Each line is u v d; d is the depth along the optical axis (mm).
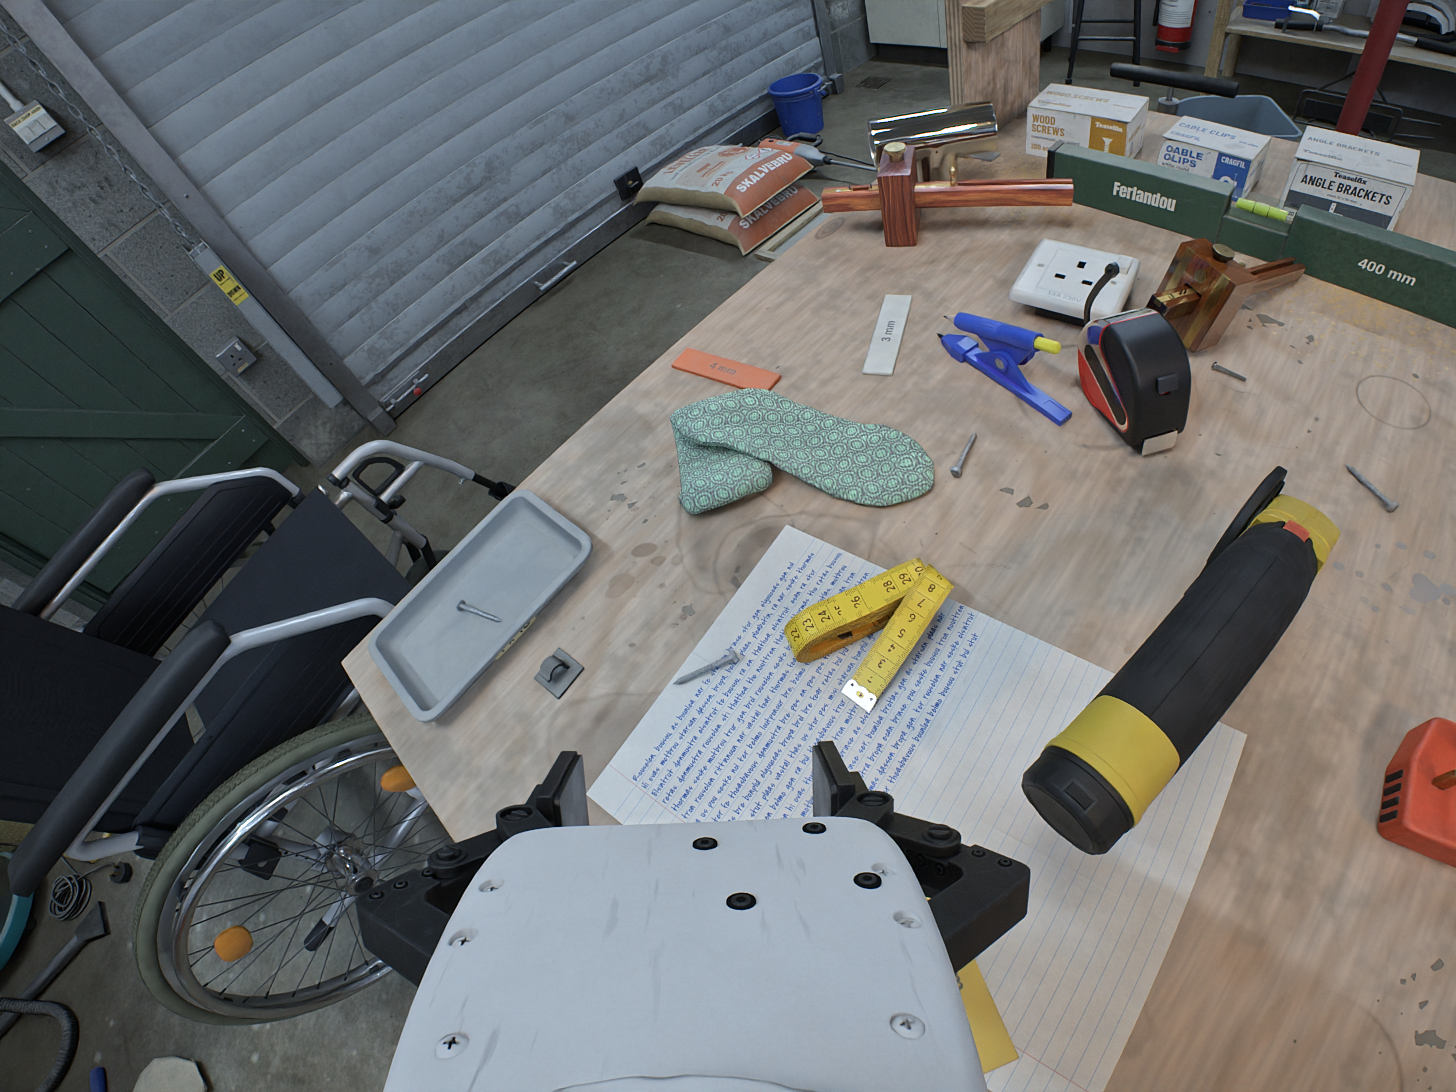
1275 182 538
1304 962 234
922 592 356
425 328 1995
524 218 2074
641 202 2355
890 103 2581
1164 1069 227
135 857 1318
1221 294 394
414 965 124
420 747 405
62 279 1349
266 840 780
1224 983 239
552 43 1832
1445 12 1509
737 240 2060
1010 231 570
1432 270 383
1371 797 261
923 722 343
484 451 1830
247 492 1003
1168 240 519
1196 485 382
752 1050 78
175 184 1287
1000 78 640
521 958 99
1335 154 452
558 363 1984
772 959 98
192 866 645
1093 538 380
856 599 365
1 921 1174
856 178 2238
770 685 376
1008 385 455
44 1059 1058
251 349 1678
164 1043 1042
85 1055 1051
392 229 1769
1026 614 364
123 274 1348
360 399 1920
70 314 1396
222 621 981
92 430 1537
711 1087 60
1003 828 303
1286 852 261
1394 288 413
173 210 1371
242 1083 976
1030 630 358
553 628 435
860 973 95
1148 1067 230
